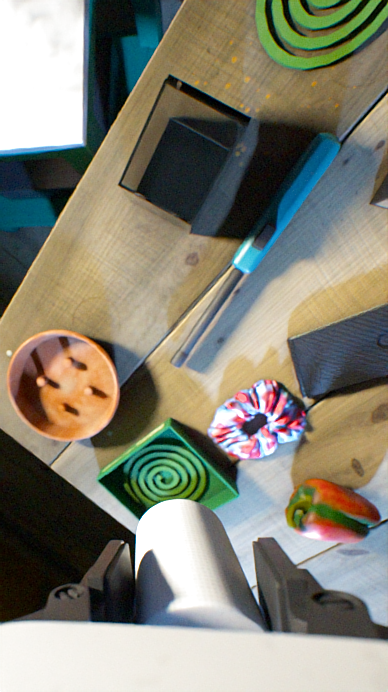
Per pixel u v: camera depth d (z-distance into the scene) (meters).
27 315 0.470
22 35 0.345
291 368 0.410
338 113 0.310
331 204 0.338
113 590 0.113
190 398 0.458
